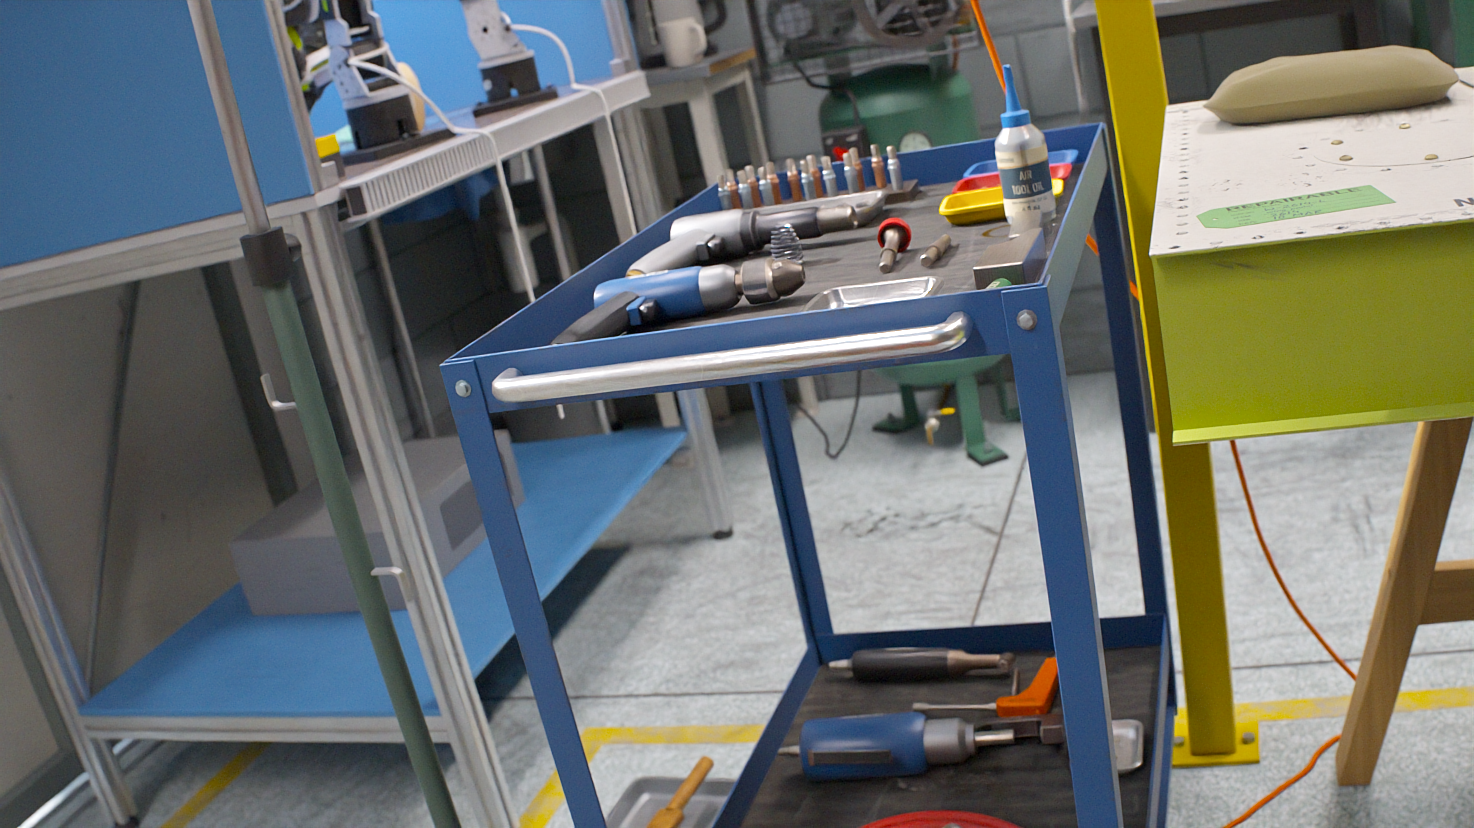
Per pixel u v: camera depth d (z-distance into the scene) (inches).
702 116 117.17
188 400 107.41
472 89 105.83
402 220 118.12
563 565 87.86
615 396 40.20
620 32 99.75
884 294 43.09
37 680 89.06
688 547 110.98
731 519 111.32
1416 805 61.07
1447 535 84.58
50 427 93.58
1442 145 37.30
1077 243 43.89
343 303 65.60
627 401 145.48
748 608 98.14
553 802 78.94
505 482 42.21
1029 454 36.95
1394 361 32.20
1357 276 31.81
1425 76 42.86
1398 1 110.14
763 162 128.56
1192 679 67.63
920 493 111.24
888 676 67.73
